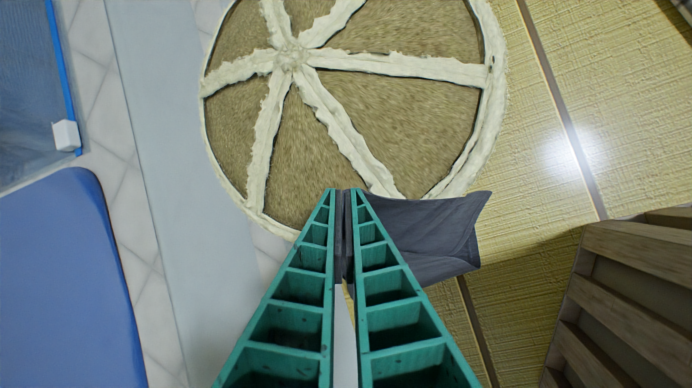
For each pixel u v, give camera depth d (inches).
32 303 16.42
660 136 9.35
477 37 7.04
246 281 13.19
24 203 16.93
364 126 6.46
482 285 10.56
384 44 6.33
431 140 6.75
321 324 2.48
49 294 16.10
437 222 7.99
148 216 14.73
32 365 16.28
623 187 9.56
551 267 10.02
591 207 9.77
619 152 9.62
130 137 15.19
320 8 6.52
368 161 6.66
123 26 15.53
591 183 9.79
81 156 16.04
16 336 16.68
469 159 7.38
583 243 9.50
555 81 10.15
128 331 14.58
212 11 14.09
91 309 15.29
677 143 9.23
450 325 10.80
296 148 6.80
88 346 15.25
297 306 2.47
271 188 7.74
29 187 16.82
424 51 6.53
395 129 6.51
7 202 17.31
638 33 9.58
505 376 10.28
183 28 14.51
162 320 14.32
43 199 16.57
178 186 14.31
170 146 14.50
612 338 7.82
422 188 7.19
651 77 9.45
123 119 15.34
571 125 9.99
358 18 6.38
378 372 2.17
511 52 10.54
